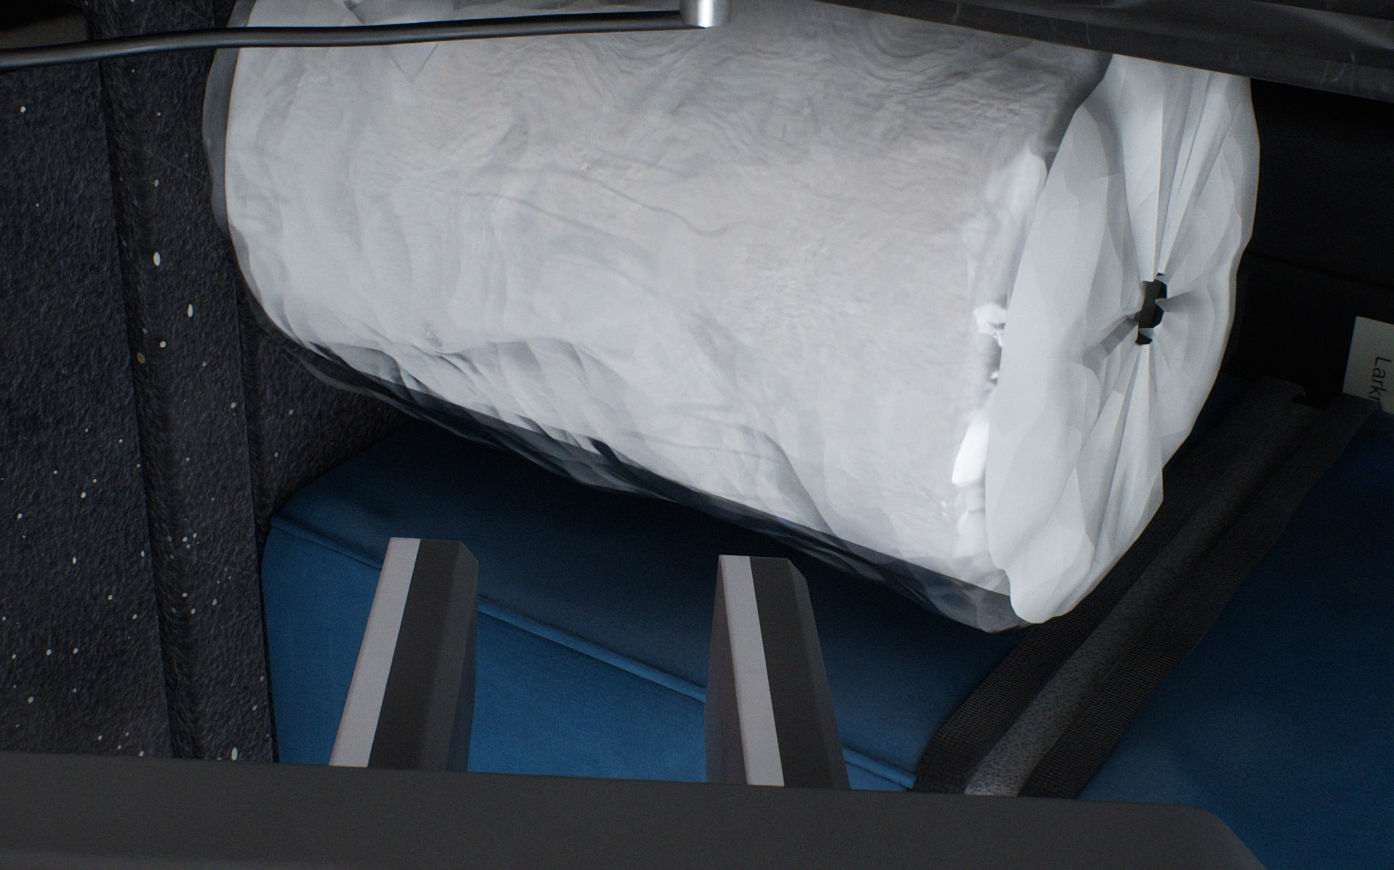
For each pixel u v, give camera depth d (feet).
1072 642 1.757
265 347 1.904
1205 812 0.457
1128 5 1.130
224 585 1.944
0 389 1.642
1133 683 1.699
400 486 1.992
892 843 0.435
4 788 0.427
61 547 1.747
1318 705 1.668
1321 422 2.131
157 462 1.844
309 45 1.374
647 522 1.946
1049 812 0.450
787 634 0.600
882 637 1.735
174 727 1.985
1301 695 1.681
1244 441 2.098
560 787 0.443
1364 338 2.434
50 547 1.736
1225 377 2.247
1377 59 1.087
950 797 0.452
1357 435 2.114
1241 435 2.109
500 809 0.435
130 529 1.814
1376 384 2.447
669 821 0.436
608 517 1.959
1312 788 1.576
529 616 1.808
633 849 0.426
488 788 0.441
